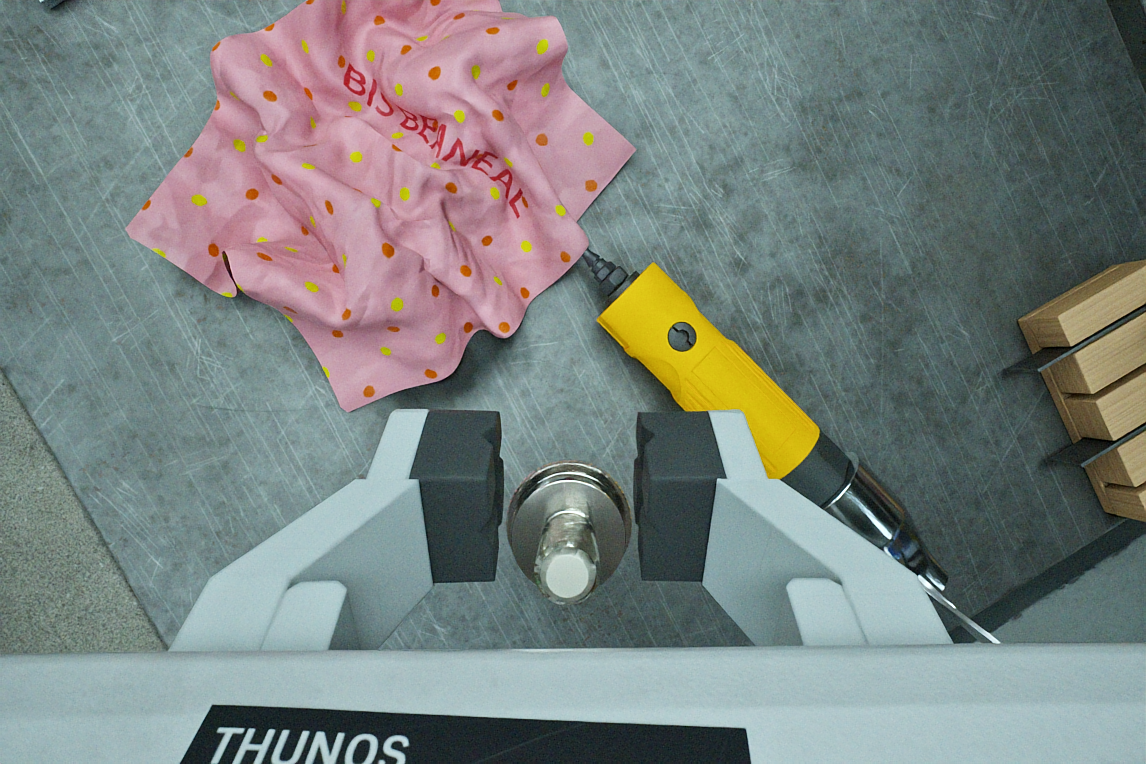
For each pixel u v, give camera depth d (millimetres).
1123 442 380
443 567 93
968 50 395
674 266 370
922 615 68
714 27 373
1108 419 376
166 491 333
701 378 329
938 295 393
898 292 390
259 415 339
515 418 358
